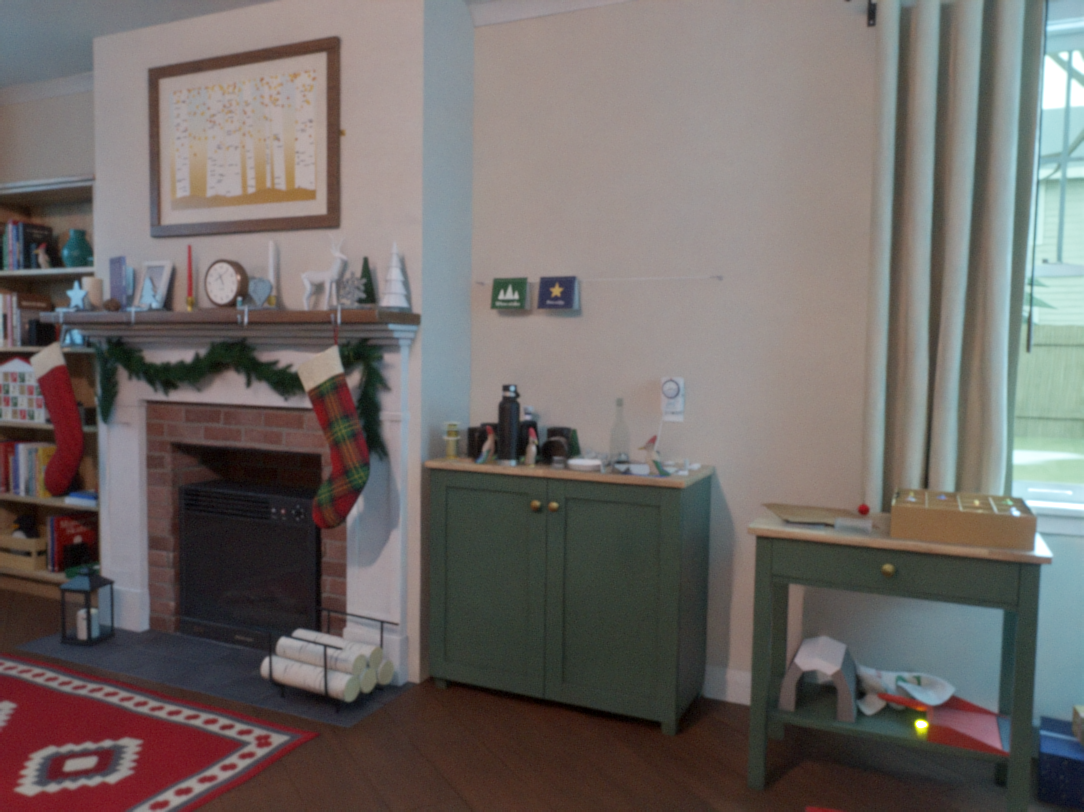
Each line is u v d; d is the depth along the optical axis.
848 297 2.655
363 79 2.946
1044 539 2.468
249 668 3.093
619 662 2.632
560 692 2.713
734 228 2.790
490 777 2.324
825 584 2.184
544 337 3.094
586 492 2.640
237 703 2.785
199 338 3.225
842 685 2.252
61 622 3.318
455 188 3.070
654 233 2.903
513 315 3.142
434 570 2.886
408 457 2.950
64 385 3.220
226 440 3.282
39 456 3.900
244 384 3.058
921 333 2.434
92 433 4.104
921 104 2.398
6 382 4.001
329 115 2.979
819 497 2.723
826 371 2.694
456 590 2.864
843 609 2.710
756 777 2.280
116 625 3.523
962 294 2.380
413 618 2.977
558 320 3.068
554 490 2.685
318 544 3.153
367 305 2.988
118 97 3.440
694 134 2.829
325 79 2.998
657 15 2.859
